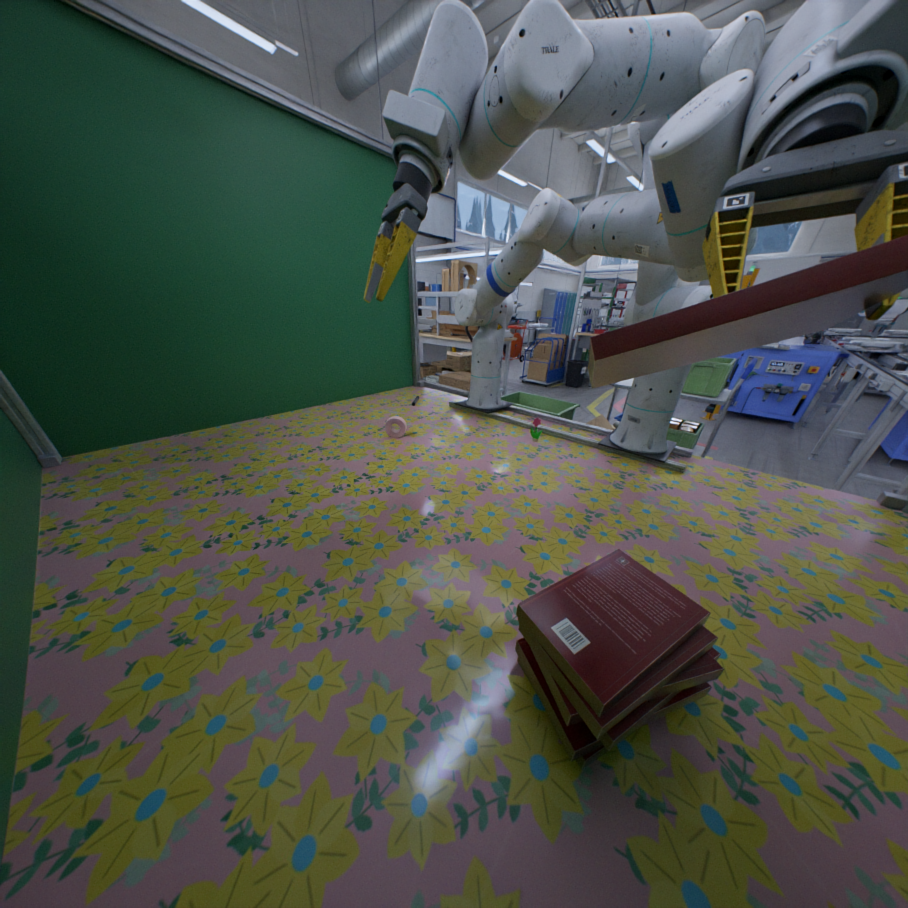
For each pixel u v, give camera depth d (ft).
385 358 4.882
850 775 1.016
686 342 0.736
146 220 2.689
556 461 2.922
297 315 3.756
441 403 4.547
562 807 0.917
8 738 1.014
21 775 0.978
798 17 1.130
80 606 1.471
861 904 0.815
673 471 2.799
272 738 1.041
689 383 7.753
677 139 1.274
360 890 0.790
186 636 1.343
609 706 0.868
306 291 3.746
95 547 1.806
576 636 1.000
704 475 2.745
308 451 2.991
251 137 3.001
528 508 2.231
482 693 1.167
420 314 15.308
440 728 1.070
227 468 2.657
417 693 1.162
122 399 2.911
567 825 0.888
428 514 2.139
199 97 2.708
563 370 19.072
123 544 1.829
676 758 1.023
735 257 0.871
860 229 0.858
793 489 2.569
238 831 0.870
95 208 2.494
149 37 2.405
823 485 8.594
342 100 16.695
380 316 4.583
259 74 14.279
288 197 3.341
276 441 3.185
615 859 0.841
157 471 2.587
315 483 2.470
